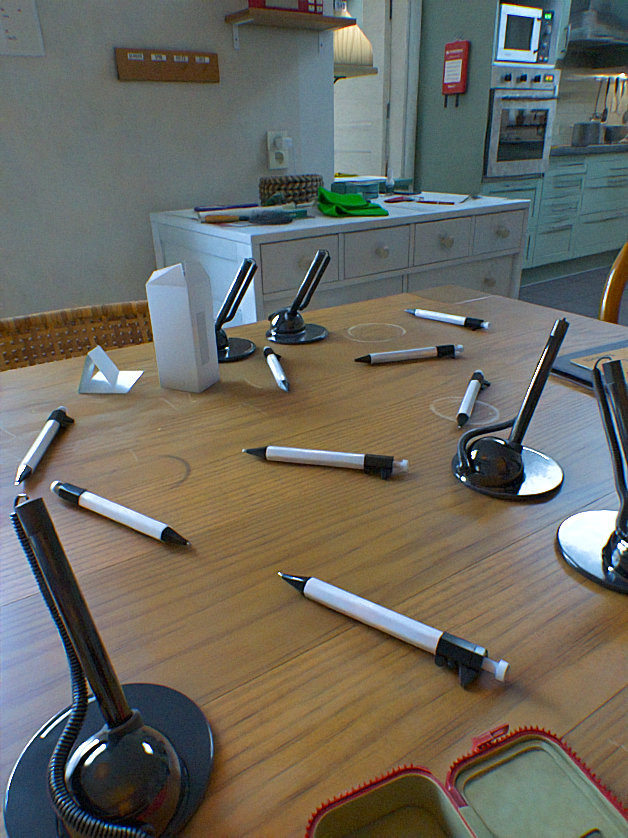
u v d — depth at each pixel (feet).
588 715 0.977
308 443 1.862
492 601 1.218
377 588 1.261
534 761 0.884
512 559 1.336
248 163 6.661
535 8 12.050
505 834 0.793
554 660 1.079
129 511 1.466
